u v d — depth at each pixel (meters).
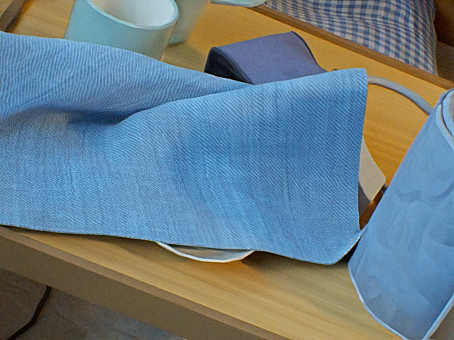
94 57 0.785
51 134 0.810
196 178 0.805
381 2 1.770
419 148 0.752
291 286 0.779
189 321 0.727
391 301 0.764
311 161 0.827
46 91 0.776
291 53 0.879
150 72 0.794
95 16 0.801
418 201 0.739
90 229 0.729
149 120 0.800
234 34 1.004
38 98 0.777
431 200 0.731
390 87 1.020
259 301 0.757
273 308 0.756
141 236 0.734
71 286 0.727
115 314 1.242
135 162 0.791
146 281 0.735
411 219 0.744
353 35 1.662
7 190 0.747
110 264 0.736
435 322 0.744
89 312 1.229
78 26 0.815
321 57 1.025
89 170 0.778
